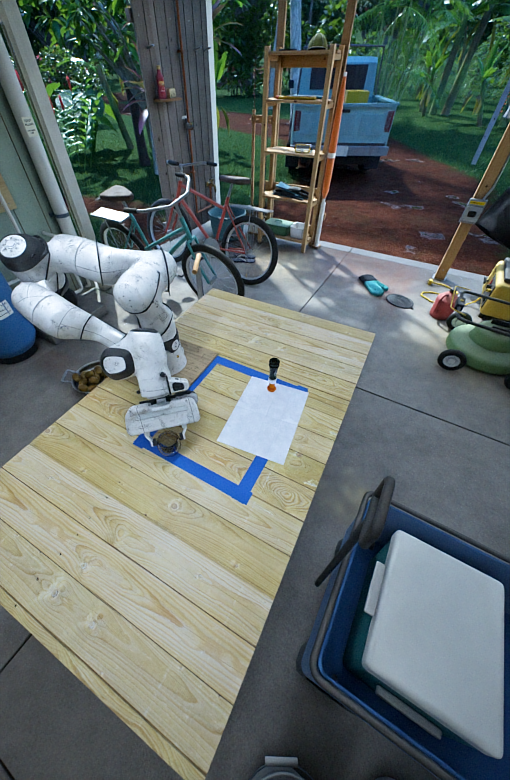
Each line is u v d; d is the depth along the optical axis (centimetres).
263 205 364.3
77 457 87.8
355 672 85.8
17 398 202.1
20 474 84.2
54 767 95.7
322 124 270.8
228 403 101.4
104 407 100.5
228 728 101.1
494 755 62.2
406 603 79.3
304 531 143.6
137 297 80.4
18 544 71.9
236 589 65.5
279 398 102.6
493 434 180.3
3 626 119.9
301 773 94.6
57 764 96.2
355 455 171.2
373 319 261.8
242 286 236.2
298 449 89.1
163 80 260.1
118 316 267.3
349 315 266.2
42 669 111.3
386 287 291.8
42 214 235.8
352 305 277.1
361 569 110.7
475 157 647.1
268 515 76.1
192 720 52.4
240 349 120.5
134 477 83.4
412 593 80.8
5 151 202.9
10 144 203.7
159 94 264.9
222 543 71.8
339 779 93.8
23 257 79.3
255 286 301.9
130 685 55.4
